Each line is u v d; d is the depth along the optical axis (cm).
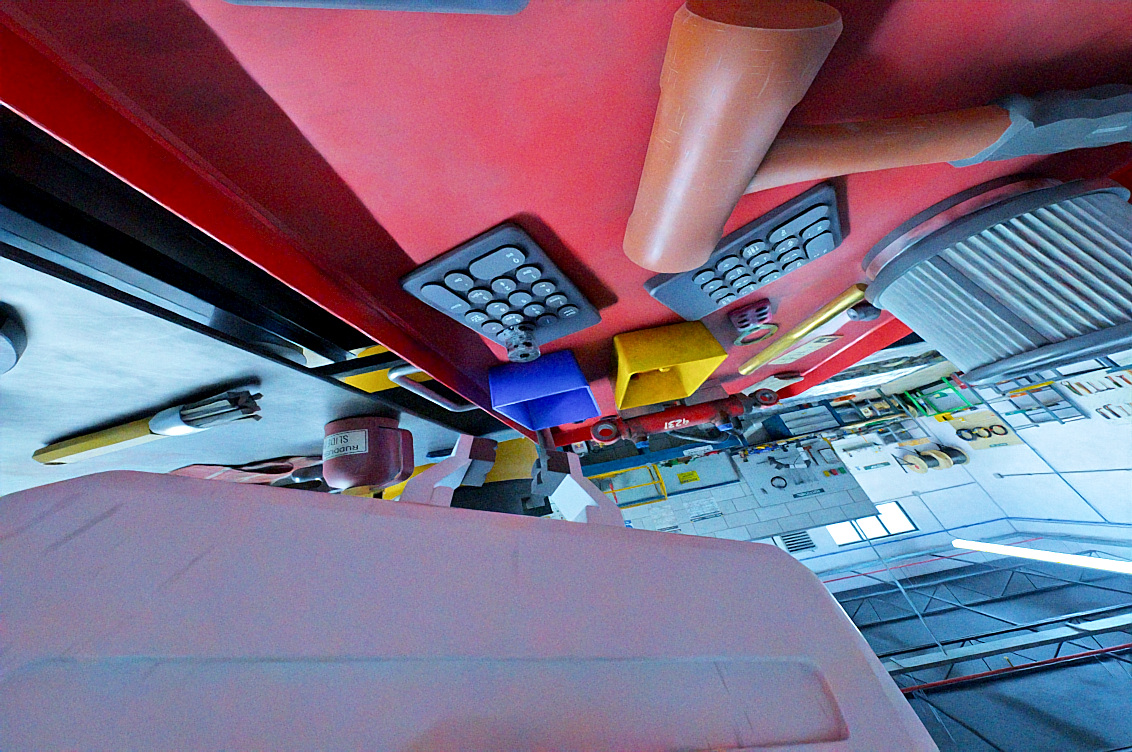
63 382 24.5
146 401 29.1
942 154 17.8
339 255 19.7
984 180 24.6
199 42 10.8
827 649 9.0
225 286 63.5
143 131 12.3
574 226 21.1
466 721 5.7
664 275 27.0
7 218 63.5
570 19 12.0
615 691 6.8
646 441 58.9
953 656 364.1
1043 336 21.7
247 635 5.7
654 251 18.8
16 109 9.2
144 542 6.3
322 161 14.8
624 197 19.8
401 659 6.1
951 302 25.3
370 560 7.3
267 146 13.9
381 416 43.8
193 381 27.7
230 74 11.7
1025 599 535.4
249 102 12.5
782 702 7.7
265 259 15.8
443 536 8.4
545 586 8.1
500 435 70.8
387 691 5.8
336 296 20.2
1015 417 663.4
